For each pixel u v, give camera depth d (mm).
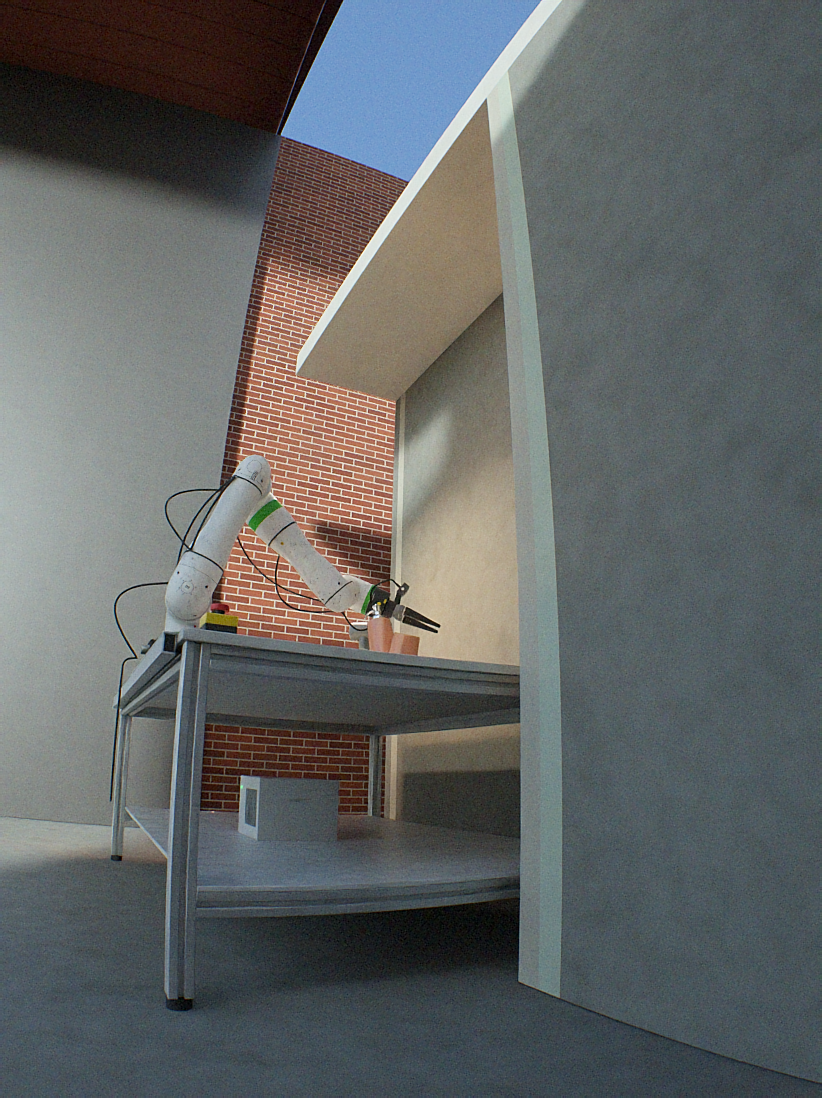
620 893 1067
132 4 5383
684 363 1145
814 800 786
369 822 2735
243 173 5656
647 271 1262
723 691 968
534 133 1763
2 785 3540
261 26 5932
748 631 945
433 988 1224
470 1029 996
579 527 1361
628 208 1337
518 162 1827
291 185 6395
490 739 2693
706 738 979
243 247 5422
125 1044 825
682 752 1017
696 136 1154
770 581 922
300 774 4838
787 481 917
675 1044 865
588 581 1309
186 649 1202
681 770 1011
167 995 1004
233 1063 814
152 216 5087
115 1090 675
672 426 1156
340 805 4906
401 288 3189
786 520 910
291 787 1953
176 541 4497
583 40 1574
